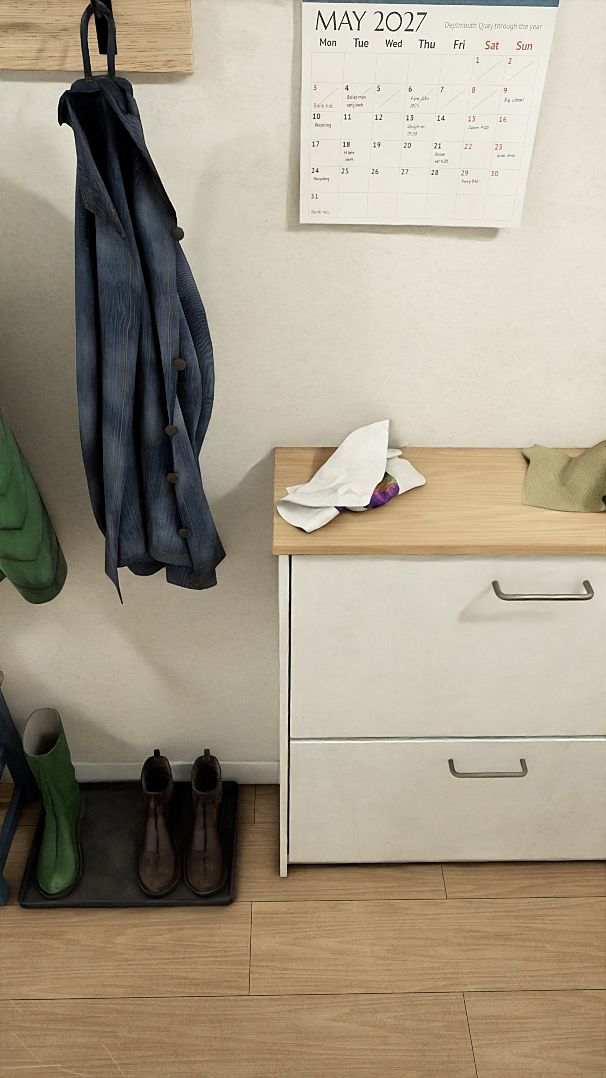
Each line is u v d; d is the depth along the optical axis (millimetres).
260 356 1143
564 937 1612
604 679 1271
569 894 1684
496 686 1277
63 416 1203
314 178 969
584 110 937
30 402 1185
